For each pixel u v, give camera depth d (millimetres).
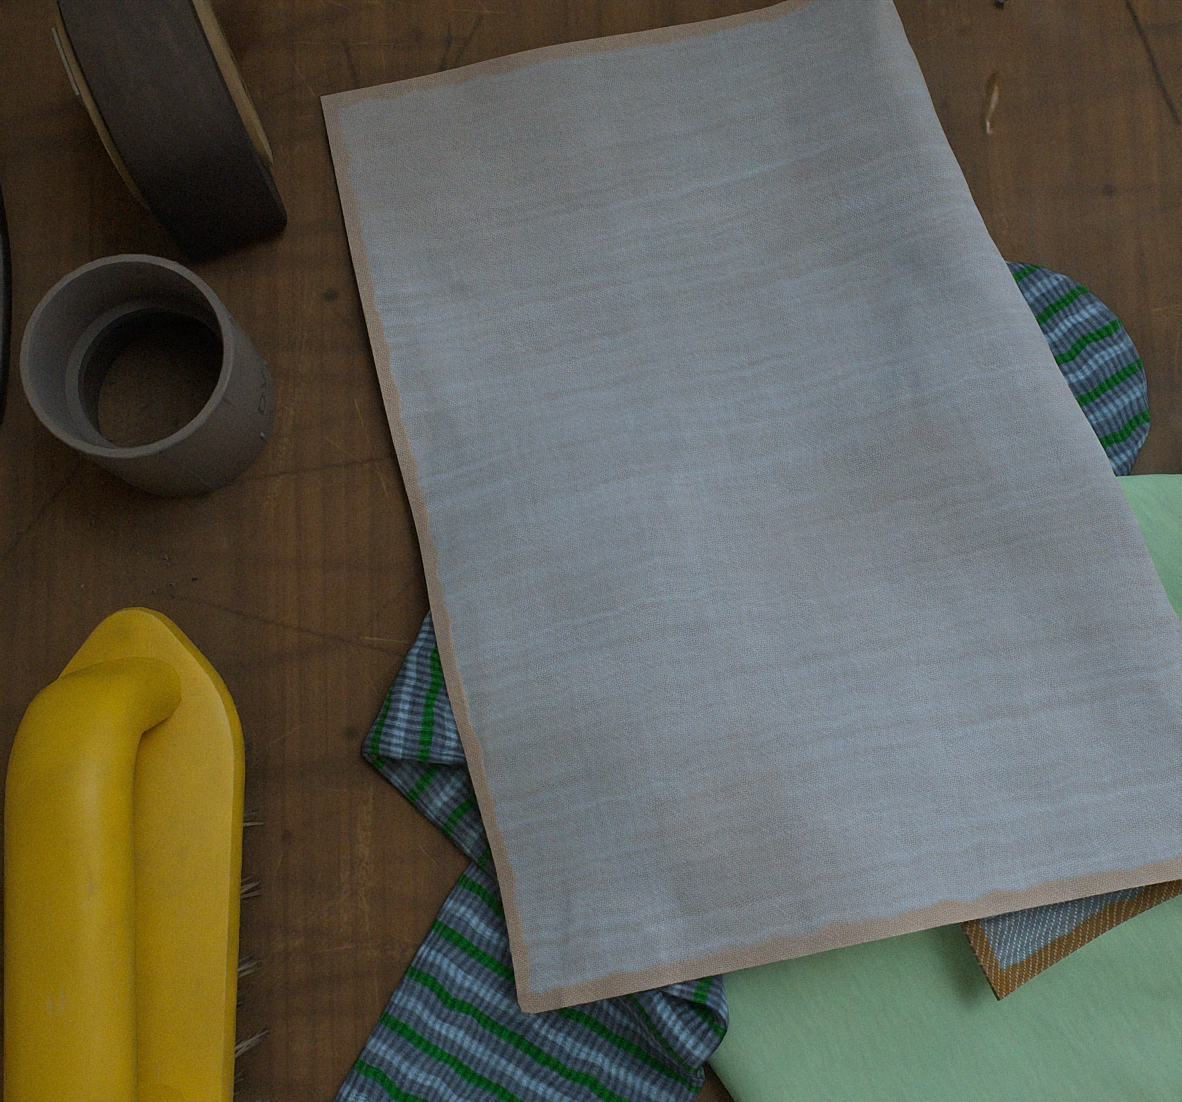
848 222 375
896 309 366
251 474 374
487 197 388
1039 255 389
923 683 337
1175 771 328
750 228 384
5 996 273
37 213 387
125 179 342
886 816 322
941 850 321
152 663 322
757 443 364
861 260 374
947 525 349
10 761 283
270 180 366
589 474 358
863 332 368
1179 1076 334
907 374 359
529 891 339
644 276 383
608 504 353
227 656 365
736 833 325
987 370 352
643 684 336
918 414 355
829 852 319
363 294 378
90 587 368
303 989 350
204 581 369
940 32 401
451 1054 344
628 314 380
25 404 377
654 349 376
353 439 376
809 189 380
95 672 301
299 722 362
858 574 350
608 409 369
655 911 326
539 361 377
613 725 334
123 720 289
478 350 379
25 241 385
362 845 356
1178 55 401
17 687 363
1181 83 399
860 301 371
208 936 317
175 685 323
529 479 359
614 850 331
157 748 325
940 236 365
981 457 348
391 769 356
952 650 341
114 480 373
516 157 390
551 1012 346
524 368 377
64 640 365
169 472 345
